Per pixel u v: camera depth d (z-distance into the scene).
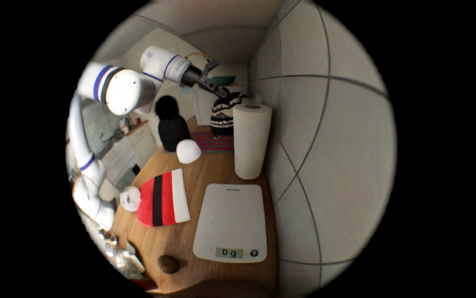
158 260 0.075
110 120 0.720
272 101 0.256
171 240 0.150
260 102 0.385
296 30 0.055
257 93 0.457
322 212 0.065
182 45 0.625
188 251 0.135
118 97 0.087
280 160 0.218
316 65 0.063
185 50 0.673
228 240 0.158
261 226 0.181
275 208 0.214
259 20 0.111
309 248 0.055
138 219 0.168
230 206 0.231
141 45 0.446
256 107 0.242
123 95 0.093
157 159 0.416
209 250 0.136
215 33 0.197
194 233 0.179
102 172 0.214
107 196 0.397
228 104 0.299
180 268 0.089
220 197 0.254
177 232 0.173
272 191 0.256
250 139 0.228
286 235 0.126
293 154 0.158
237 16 0.101
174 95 1.012
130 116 1.156
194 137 0.565
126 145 0.820
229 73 0.864
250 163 0.274
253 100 0.463
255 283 0.057
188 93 1.004
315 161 0.097
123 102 0.100
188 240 0.161
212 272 0.095
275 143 0.253
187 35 0.172
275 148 0.253
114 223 0.102
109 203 0.191
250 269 0.101
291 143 0.166
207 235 0.167
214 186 0.284
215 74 0.875
